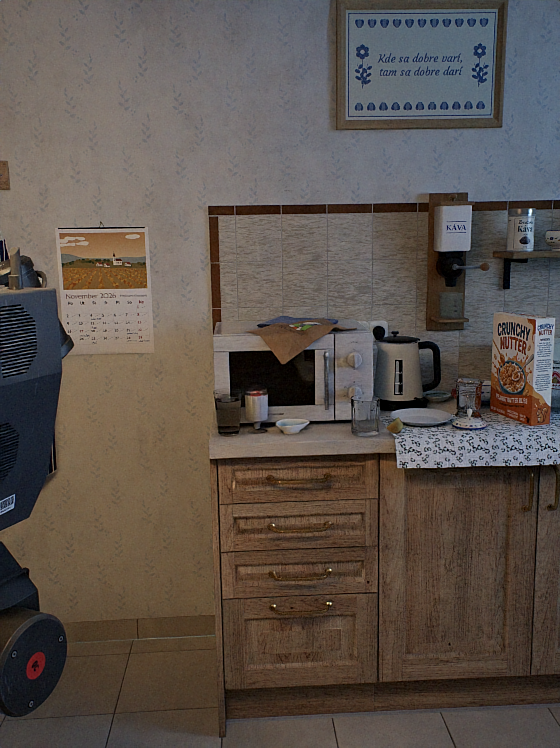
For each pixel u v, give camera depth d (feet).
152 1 7.720
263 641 7.107
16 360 2.972
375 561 7.021
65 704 7.830
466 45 7.967
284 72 7.926
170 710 7.691
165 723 7.491
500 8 7.909
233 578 6.965
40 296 2.841
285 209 8.161
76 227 8.090
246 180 8.108
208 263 8.249
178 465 8.661
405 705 7.563
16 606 2.979
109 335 8.316
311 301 8.369
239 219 8.150
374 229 8.262
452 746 7.105
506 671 7.322
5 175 7.888
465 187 8.268
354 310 8.418
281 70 7.920
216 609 7.012
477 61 8.004
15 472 2.923
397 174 8.196
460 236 7.976
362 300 8.402
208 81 7.896
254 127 8.010
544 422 7.031
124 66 7.818
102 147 7.954
